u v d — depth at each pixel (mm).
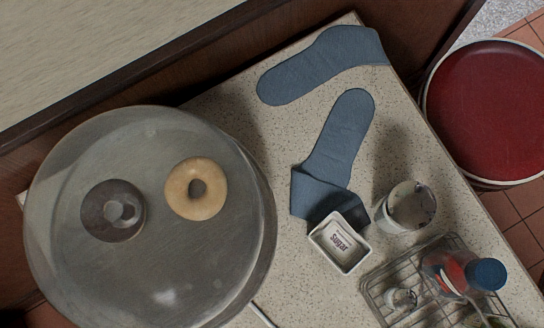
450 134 1084
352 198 795
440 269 690
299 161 816
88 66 622
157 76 741
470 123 1091
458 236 732
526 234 1716
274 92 833
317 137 824
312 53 846
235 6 683
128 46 630
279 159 817
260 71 842
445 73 1110
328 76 839
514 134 1088
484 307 780
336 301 779
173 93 823
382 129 827
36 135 675
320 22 886
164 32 646
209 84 868
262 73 841
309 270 787
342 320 774
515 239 1712
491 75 1110
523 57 1116
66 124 723
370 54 845
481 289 605
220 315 681
